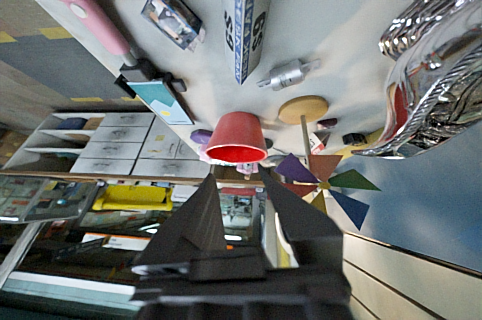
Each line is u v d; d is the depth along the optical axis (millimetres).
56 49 880
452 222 176
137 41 147
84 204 1476
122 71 156
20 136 2287
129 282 1797
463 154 169
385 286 251
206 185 116
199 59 162
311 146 339
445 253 180
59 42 836
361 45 138
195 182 1034
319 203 153
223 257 59
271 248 1196
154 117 1336
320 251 63
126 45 139
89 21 115
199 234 88
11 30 790
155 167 1089
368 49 142
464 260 164
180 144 1166
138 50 156
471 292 156
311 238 56
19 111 1632
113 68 180
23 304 1170
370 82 179
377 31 127
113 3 118
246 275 51
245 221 6201
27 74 1087
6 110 1627
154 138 1215
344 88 190
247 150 300
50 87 1212
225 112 258
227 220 6277
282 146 400
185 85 189
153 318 53
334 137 329
